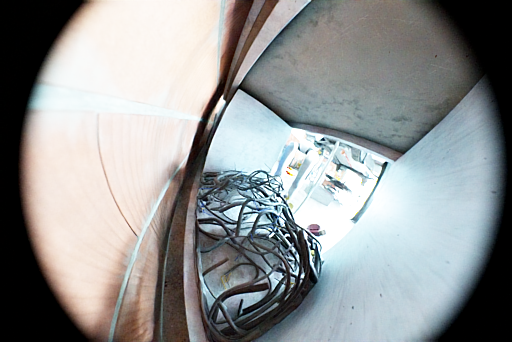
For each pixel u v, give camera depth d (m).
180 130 0.219
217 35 0.065
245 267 0.221
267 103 0.611
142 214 0.076
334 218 1.357
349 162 2.824
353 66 0.080
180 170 0.366
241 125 0.557
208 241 0.254
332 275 0.102
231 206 0.296
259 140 0.674
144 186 0.089
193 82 0.137
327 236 0.738
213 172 0.582
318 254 0.184
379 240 0.067
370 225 0.136
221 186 0.280
